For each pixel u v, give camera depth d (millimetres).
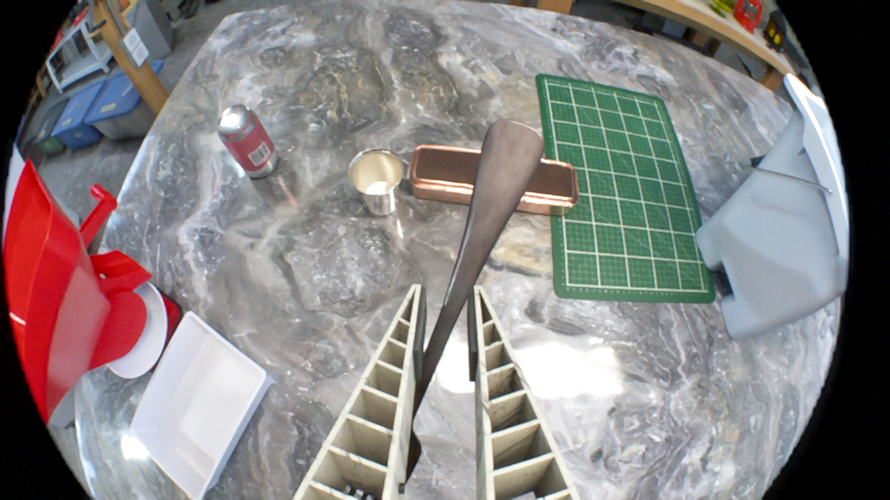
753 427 353
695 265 472
